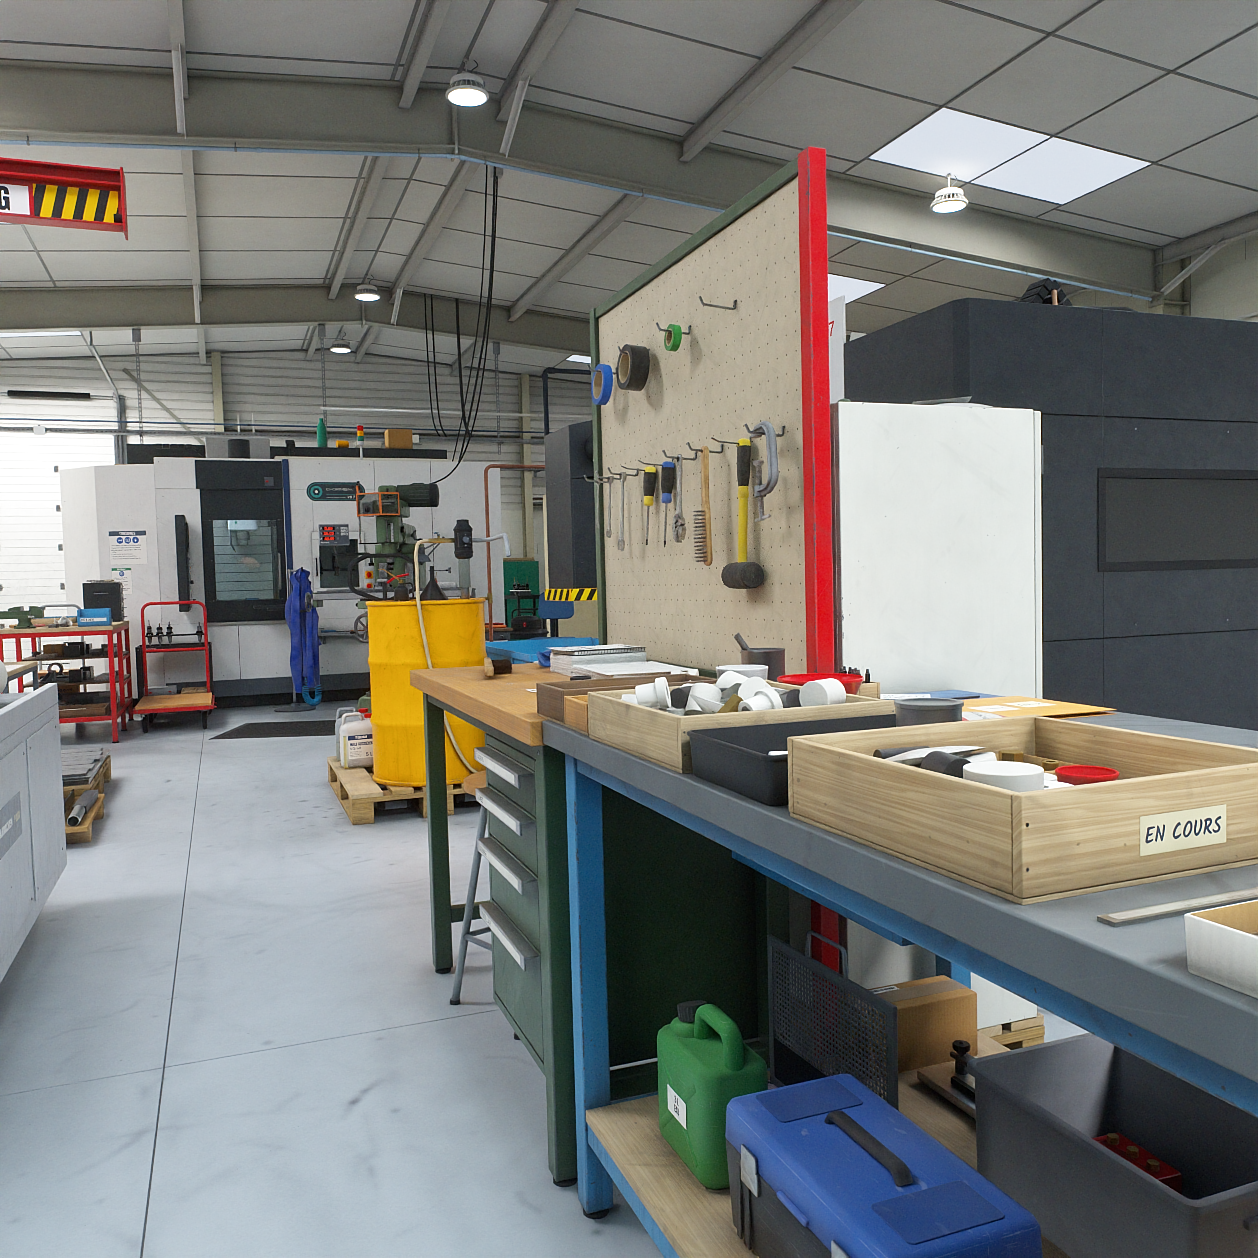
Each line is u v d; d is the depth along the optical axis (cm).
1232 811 83.3
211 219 1114.1
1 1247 179.5
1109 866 78.7
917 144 925.0
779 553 217.8
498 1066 241.7
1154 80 796.2
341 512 1008.3
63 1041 261.4
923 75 807.5
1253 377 530.2
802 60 795.5
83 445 1663.8
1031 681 222.4
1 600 1630.7
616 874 199.3
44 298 1293.1
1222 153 910.4
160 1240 180.2
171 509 955.2
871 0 714.2
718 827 127.1
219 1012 276.8
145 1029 267.3
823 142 929.6
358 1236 179.9
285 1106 225.7
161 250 1196.7
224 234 1165.2
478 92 810.4
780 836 105.6
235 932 341.0
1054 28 736.0
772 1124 139.6
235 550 1050.2
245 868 418.9
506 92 860.7
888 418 207.2
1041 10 715.3
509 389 1912.0
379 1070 241.3
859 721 137.2
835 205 998.3
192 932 342.2
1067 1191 138.3
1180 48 752.4
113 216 505.9
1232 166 934.2
